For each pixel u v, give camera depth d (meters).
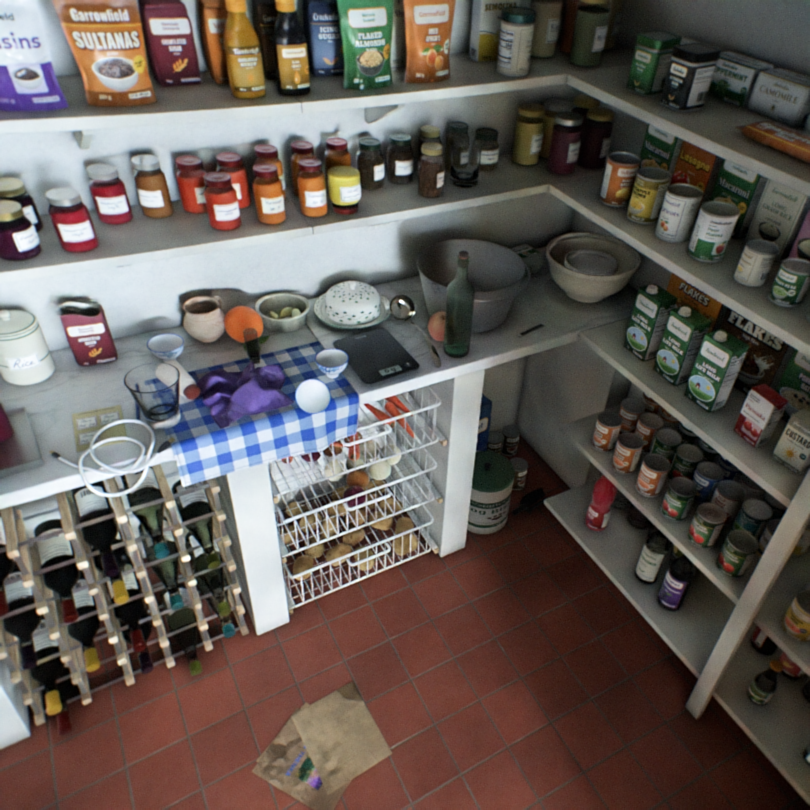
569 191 2.029
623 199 1.953
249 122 1.799
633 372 1.983
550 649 2.294
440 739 2.058
